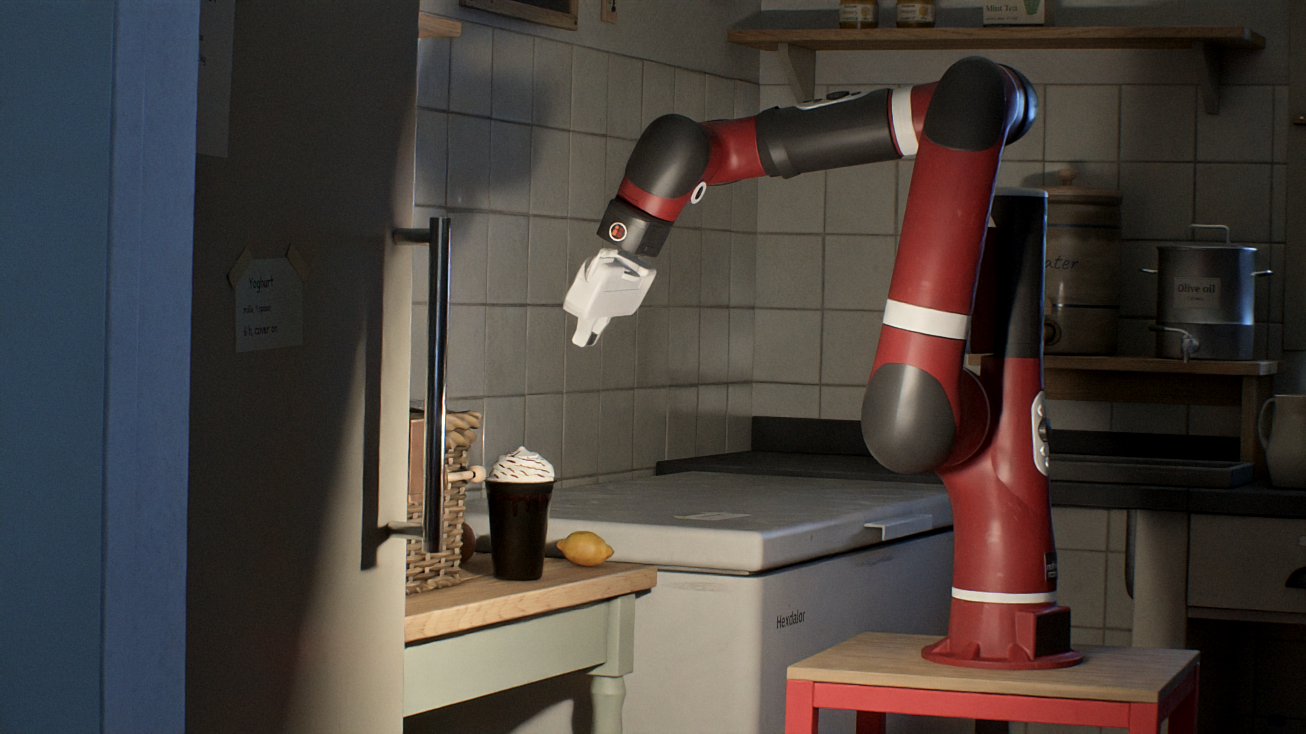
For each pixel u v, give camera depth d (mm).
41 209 1585
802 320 5520
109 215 1716
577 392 4797
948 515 4563
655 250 3461
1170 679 3330
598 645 3685
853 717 4162
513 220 4541
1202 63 5046
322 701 2659
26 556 1582
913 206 3296
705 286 5318
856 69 5473
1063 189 5032
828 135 3490
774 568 3883
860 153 3491
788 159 3519
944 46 5327
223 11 2455
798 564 3974
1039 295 3456
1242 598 4663
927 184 3284
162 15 1770
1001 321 3449
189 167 1807
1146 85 5226
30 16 1568
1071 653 3479
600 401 4884
